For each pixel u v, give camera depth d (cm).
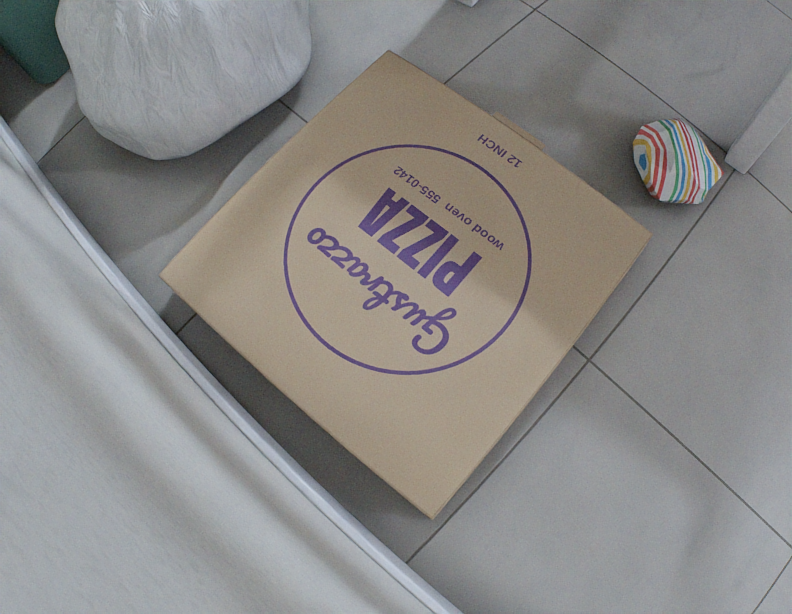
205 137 59.4
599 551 54.6
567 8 73.3
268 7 55.0
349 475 57.0
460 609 53.2
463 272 57.8
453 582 54.0
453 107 63.1
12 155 57.3
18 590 7.5
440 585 53.9
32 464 11.5
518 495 56.4
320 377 55.0
